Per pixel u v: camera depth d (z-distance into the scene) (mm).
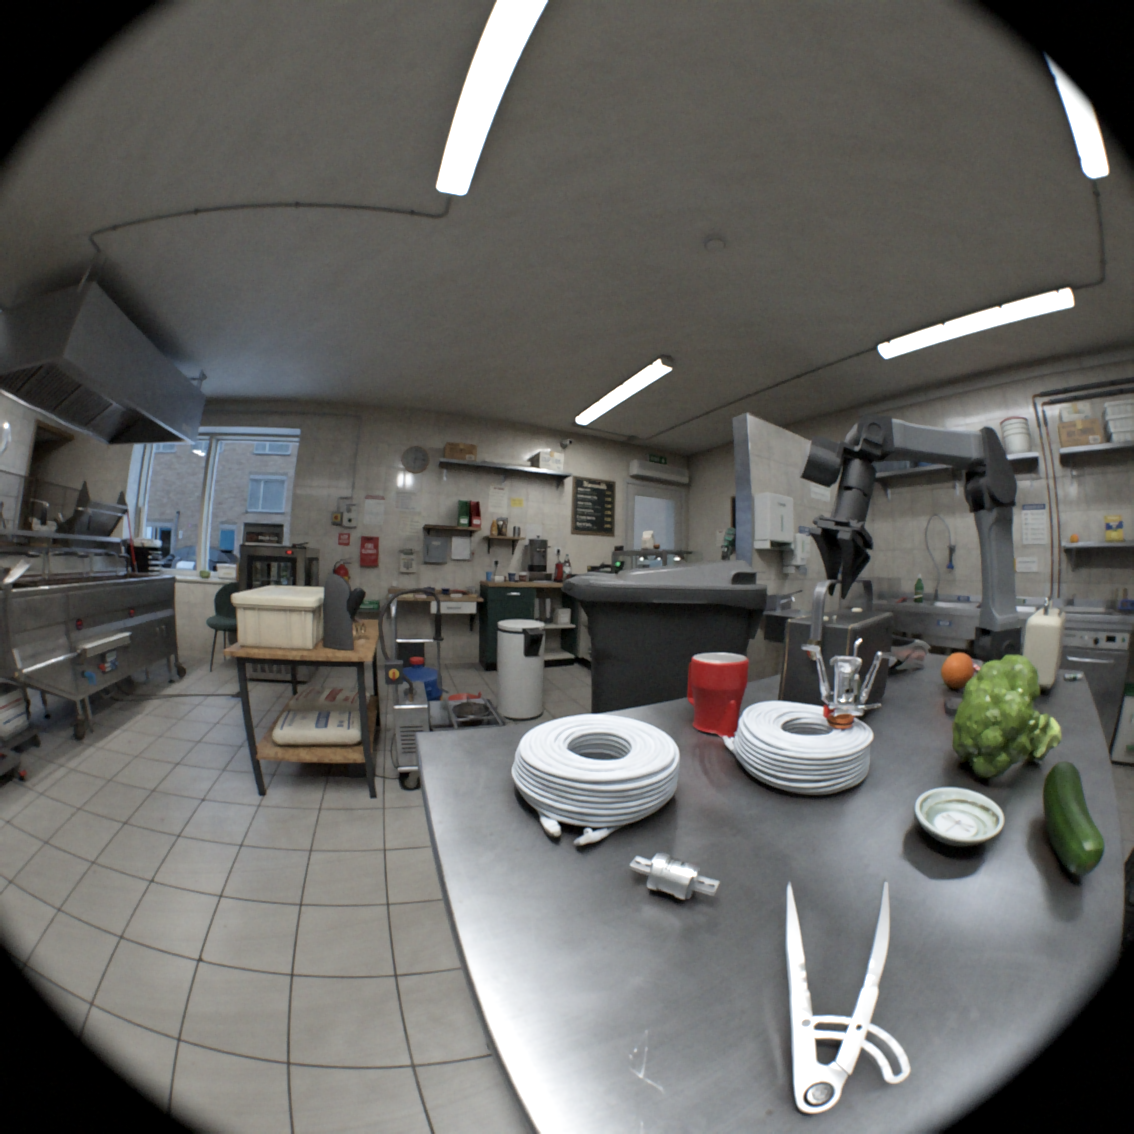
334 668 3384
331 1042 311
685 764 416
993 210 590
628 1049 88
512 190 1250
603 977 139
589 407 3848
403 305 2080
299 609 1412
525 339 2590
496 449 4311
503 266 1790
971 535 2056
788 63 461
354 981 530
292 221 1179
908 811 239
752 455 2177
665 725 539
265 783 1348
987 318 1199
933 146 503
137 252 862
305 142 765
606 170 1130
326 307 1960
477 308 2186
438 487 4045
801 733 416
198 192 753
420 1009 498
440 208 1321
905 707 492
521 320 2343
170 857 653
